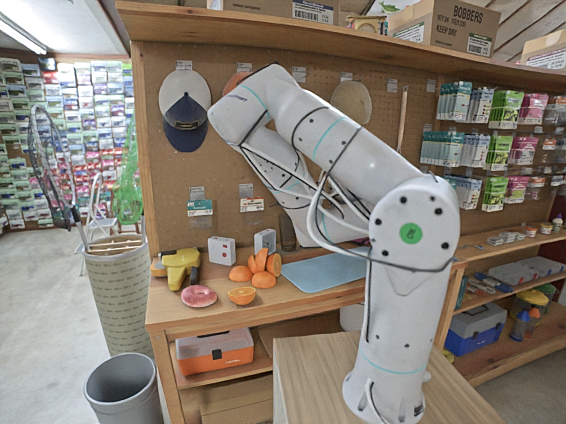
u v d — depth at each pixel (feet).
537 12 12.447
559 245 5.939
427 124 4.113
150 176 3.102
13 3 7.243
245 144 1.839
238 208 3.546
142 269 4.604
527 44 4.317
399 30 3.307
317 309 2.707
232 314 2.345
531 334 4.912
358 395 1.606
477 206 5.032
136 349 4.740
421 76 3.852
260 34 2.660
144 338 4.794
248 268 2.920
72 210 4.220
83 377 4.550
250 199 3.271
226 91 2.919
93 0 7.011
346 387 1.741
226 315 2.330
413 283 1.242
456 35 3.047
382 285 1.372
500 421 1.500
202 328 2.367
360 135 1.537
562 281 5.945
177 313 2.278
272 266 2.826
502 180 4.188
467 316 4.594
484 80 4.164
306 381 1.856
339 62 3.415
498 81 4.179
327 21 2.580
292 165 2.122
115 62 11.553
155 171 3.108
